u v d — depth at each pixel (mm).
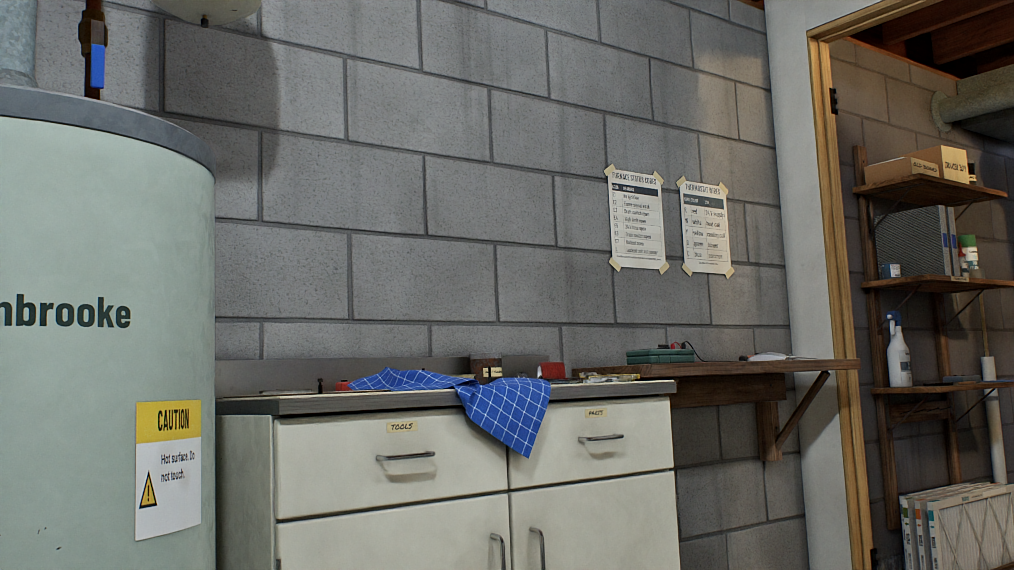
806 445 2816
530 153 2283
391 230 1999
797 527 2778
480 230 2154
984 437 3606
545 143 2320
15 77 1187
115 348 1014
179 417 1094
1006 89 3464
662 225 2555
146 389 1045
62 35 1620
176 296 1106
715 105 2781
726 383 2618
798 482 2809
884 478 3098
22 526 924
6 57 1188
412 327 2004
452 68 2160
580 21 2456
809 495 2801
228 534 1480
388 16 2065
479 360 1997
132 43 1695
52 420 954
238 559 1439
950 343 3527
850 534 2682
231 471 1480
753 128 2890
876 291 3186
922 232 3087
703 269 2644
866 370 3130
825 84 2869
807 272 2837
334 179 1927
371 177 1984
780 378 2781
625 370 2119
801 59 2886
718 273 2692
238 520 1446
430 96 2111
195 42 1772
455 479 1523
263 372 1754
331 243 1904
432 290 2048
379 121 2015
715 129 2766
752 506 2658
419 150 2073
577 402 1716
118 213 1035
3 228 948
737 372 2239
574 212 2353
